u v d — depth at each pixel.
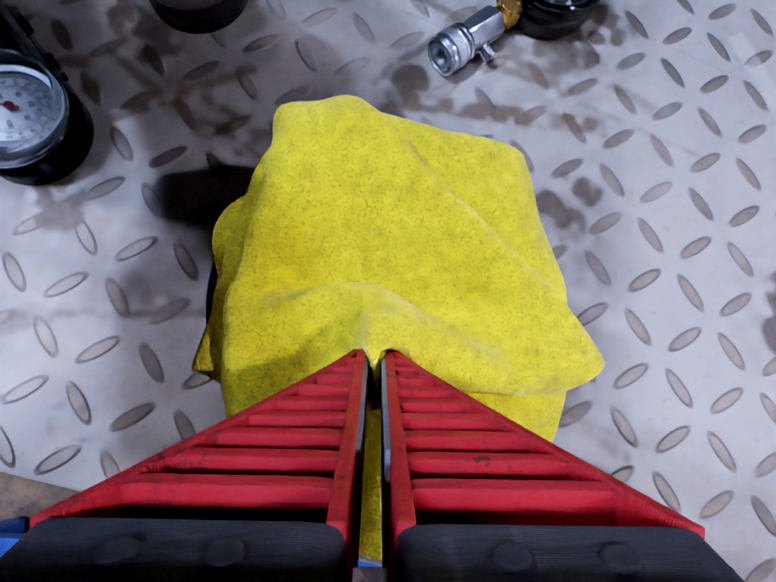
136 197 0.271
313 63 0.295
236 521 0.058
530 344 0.176
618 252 0.285
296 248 0.177
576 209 0.288
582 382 0.183
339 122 0.174
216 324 0.174
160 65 0.287
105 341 0.255
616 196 0.292
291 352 0.169
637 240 0.287
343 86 0.293
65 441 0.244
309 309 0.166
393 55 0.300
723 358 0.277
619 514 0.068
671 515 0.062
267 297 0.173
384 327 0.148
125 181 0.272
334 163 0.173
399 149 0.177
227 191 0.275
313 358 0.171
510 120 0.297
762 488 0.264
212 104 0.284
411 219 0.181
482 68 0.302
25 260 0.260
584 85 0.305
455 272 0.186
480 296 0.187
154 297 0.261
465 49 0.280
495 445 0.086
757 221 0.295
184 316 0.260
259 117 0.285
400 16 0.305
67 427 0.245
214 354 0.173
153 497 0.068
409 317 0.154
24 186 0.267
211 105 0.284
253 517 0.068
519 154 0.203
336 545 0.056
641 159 0.298
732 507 0.261
